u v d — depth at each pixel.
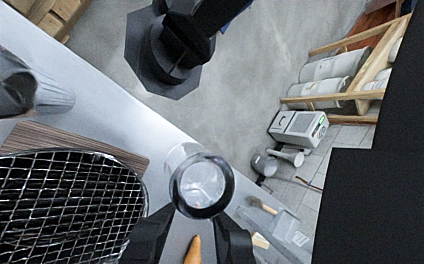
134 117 0.408
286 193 1.847
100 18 1.016
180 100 1.375
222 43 1.478
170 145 0.477
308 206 1.643
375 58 1.552
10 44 0.298
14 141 0.306
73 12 0.860
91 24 1.000
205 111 1.532
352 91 1.520
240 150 1.906
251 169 2.093
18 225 0.326
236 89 1.677
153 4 0.377
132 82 1.158
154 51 0.330
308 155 1.890
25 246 0.347
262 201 0.746
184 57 0.342
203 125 1.553
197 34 0.271
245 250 0.127
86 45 1.003
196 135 1.534
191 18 0.254
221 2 0.217
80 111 0.352
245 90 1.747
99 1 1.004
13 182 0.286
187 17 0.252
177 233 0.561
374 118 1.622
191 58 0.331
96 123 0.370
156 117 0.438
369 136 1.624
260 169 1.920
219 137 1.692
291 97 1.976
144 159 0.426
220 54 1.490
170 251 0.561
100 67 1.052
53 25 0.834
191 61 0.341
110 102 0.376
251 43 1.654
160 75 0.378
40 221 0.313
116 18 1.052
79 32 0.981
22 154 0.221
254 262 0.120
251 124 1.912
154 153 0.456
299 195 1.747
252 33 1.635
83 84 0.346
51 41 0.316
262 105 1.944
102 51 1.043
